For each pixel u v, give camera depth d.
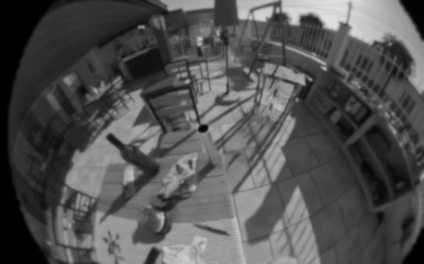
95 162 1.190
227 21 0.926
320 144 1.314
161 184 0.423
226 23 0.947
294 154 1.252
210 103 1.983
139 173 0.451
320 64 1.631
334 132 1.319
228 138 1.456
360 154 0.907
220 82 2.553
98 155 1.286
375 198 0.507
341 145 1.189
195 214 0.351
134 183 0.423
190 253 0.248
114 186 0.391
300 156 1.226
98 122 1.939
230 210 0.360
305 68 1.995
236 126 1.589
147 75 3.703
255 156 1.271
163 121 0.999
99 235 0.198
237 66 3.380
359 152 0.929
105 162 1.208
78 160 1.167
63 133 1.533
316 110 1.663
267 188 1.025
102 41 1.817
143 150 1.365
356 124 0.951
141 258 0.202
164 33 2.550
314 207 0.823
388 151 0.438
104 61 2.521
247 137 1.455
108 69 2.869
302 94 2.006
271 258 0.581
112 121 1.881
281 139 1.410
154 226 0.253
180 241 0.280
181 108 0.815
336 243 0.486
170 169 0.470
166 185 0.400
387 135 0.542
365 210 0.565
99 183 0.972
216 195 0.398
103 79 2.979
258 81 1.249
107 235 0.218
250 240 0.720
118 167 0.464
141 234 0.273
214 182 0.433
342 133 1.297
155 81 0.858
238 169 1.179
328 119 1.510
